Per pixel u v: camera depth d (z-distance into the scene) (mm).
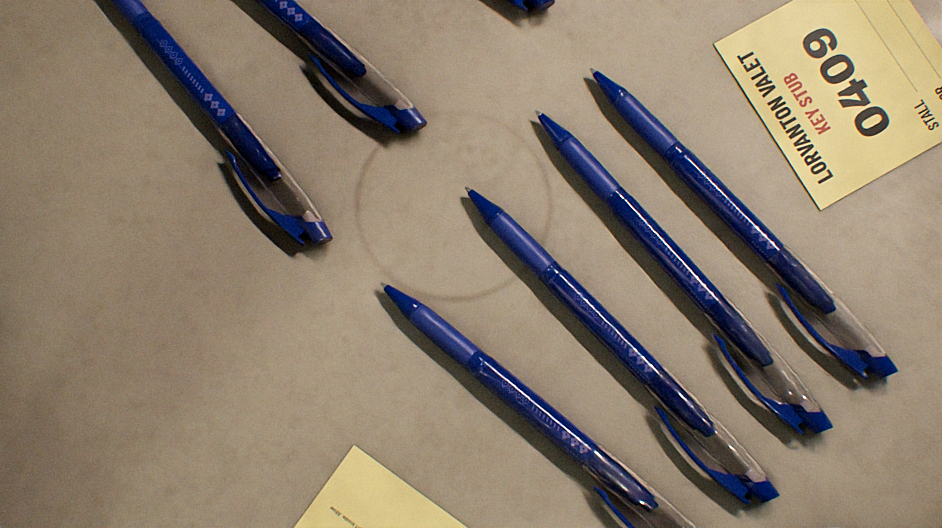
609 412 426
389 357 431
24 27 457
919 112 446
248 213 442
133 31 456
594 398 427
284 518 420
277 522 420
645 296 434
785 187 442
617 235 439
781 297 434
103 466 424
